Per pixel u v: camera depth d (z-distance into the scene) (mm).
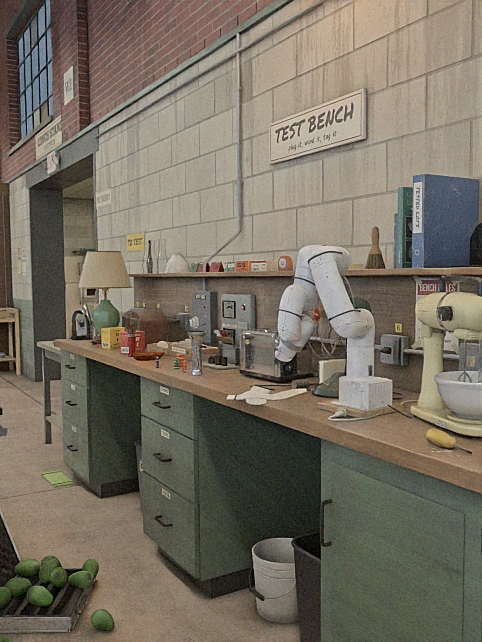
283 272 2670
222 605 2513
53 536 3194
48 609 2473
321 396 2082
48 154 6846
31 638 2292
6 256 8811
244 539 2617
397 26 2445
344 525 1700
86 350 3520
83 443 3745
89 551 3017
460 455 1403
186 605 2515
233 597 2575
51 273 7951
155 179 4485
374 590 1609
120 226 5123
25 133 8932
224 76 3593
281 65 3114
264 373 2424
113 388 3725
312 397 2084
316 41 2872
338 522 1721
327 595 1781
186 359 3017
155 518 2747
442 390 1599
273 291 2870
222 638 2284
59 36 6366
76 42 5916
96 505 3624
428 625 1456
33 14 8195
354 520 1663
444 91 2267
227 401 2169
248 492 2613
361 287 2364
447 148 2266
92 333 4087
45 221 7876
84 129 5743
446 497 1397
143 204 4698
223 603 2528
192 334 2536
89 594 2566
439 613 1426
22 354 8516
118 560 2919
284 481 2704
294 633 2313
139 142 4703
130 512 3513
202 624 2377
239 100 3439
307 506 2776
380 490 1573
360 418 1752
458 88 2214
